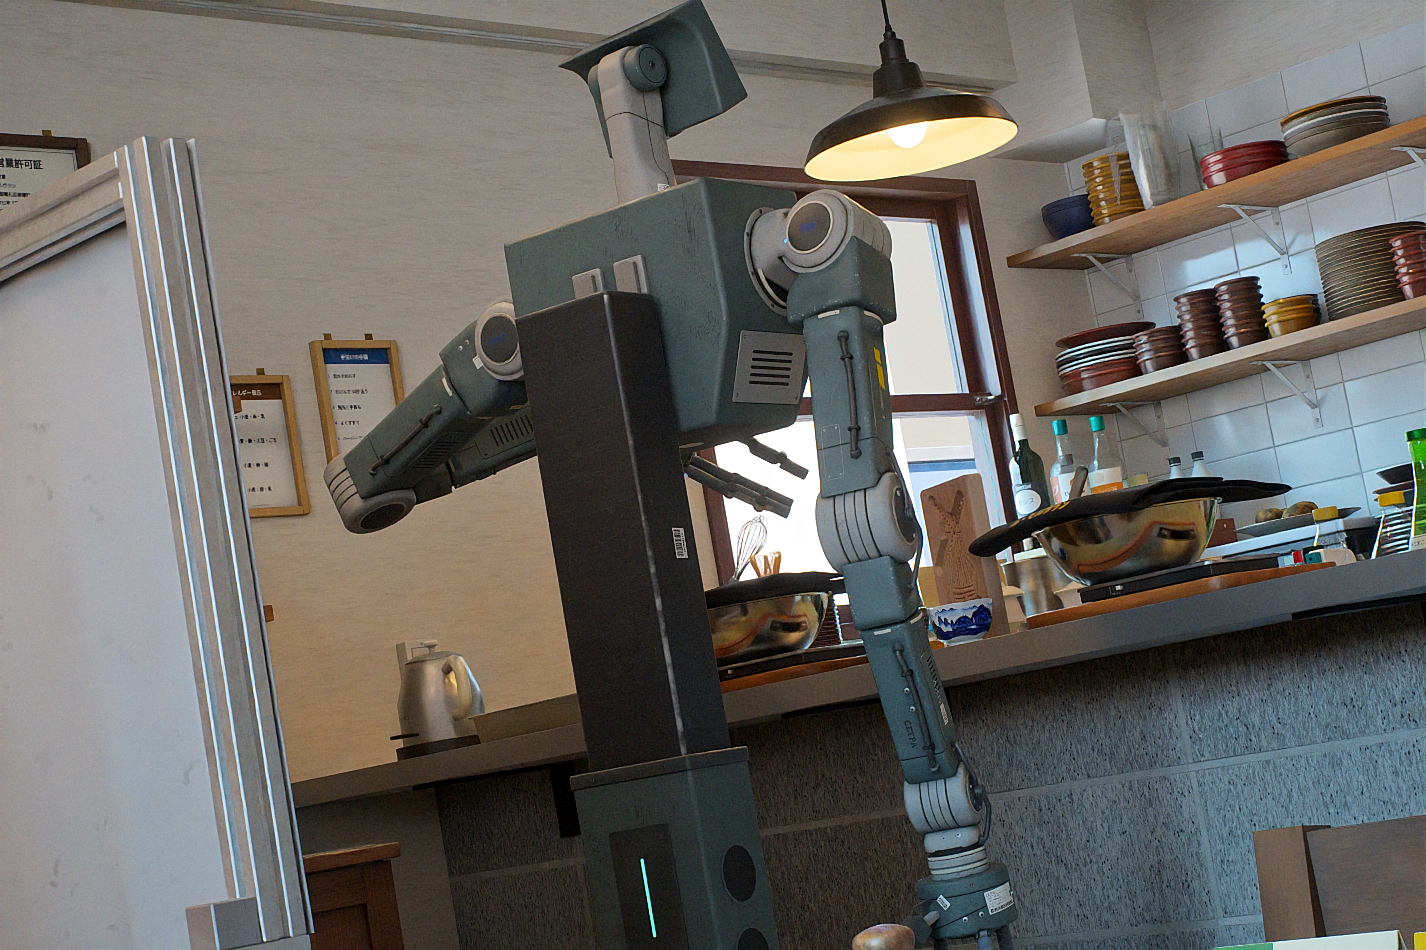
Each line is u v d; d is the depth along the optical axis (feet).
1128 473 19.661
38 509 7.210
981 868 9.095
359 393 14.658
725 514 16.536
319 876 12.132
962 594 11.147
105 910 7.060
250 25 14.682
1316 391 18.496
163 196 6.534
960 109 11.666
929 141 12.529
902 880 12.094
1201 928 10.943
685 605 9.115
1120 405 19.090
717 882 8.850
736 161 17.338
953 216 19.101
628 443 9.066
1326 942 3.923
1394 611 10.244
